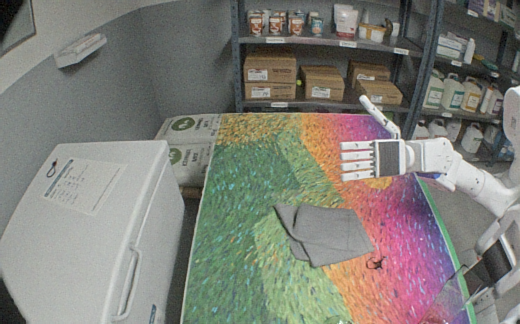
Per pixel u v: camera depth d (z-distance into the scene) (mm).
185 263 995
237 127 1022
